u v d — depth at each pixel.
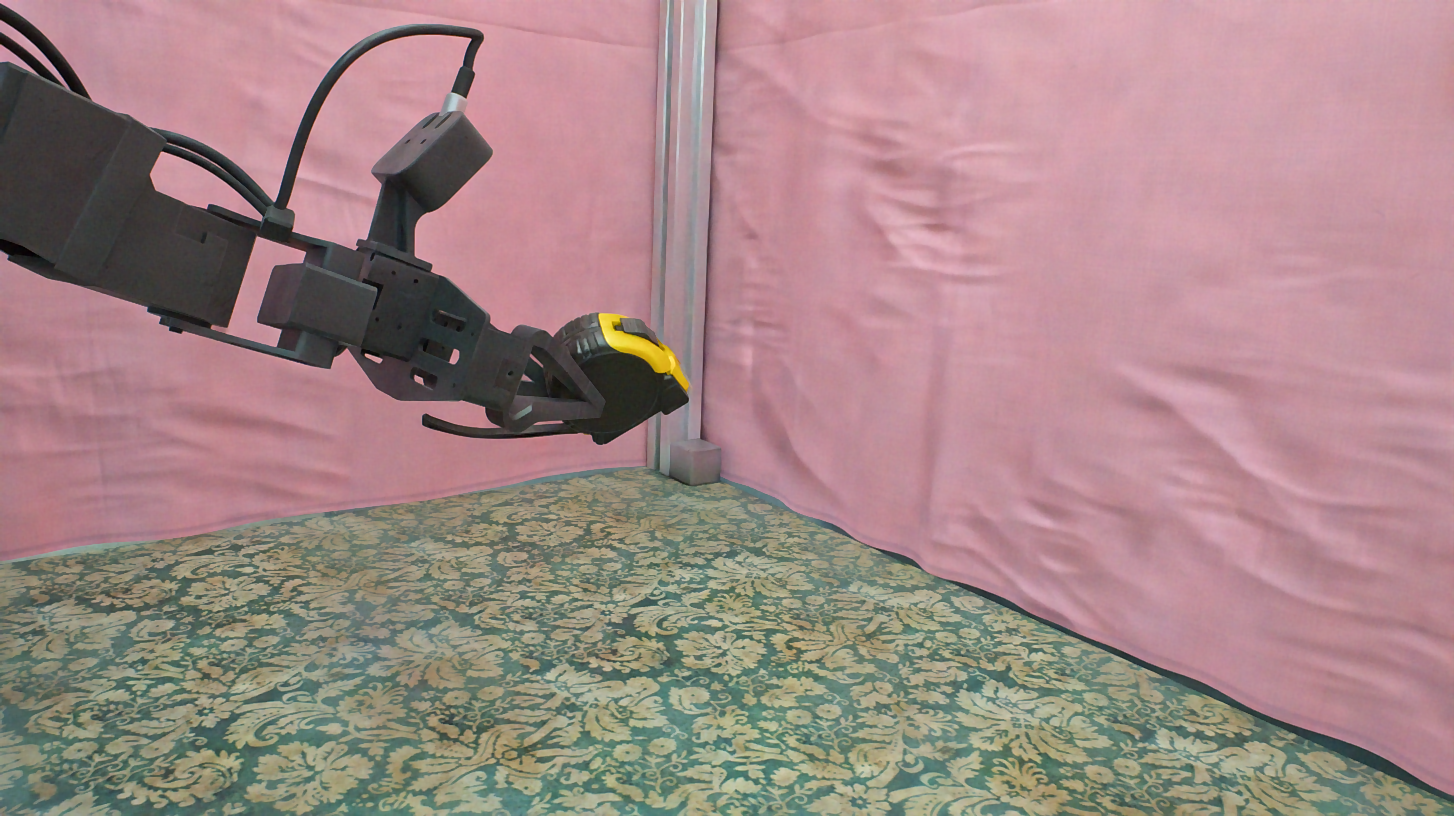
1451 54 0.427
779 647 0.582
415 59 0.748
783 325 0.846
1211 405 0.536
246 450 0.735
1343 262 0.470
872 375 0.746
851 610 0.640
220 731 0.459
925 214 0.696
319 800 0.412
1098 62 0.570
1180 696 0.539
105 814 0.392
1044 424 0.628
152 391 0.680
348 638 0.564
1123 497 0.584
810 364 0.808
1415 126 0.440
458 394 0.416
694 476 0.900
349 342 0.418
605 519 0.799
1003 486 0.663
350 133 0.733
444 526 0.763
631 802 0.424
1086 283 0.591
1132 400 0.573
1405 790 0.451
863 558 0.737
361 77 0.729
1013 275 0.640
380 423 0.791
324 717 0.478
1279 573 0.509
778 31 0.817
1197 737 0.496
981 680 0.551
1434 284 0.444
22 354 0.633
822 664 0.562
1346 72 0.461
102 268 0.350
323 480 0.776
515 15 0.798
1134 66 0.552
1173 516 0.559
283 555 0.685
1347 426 0.476
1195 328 0.538
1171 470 0.558
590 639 0.580
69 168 0.334
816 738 0.483
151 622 0.569
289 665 0.528
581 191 0.874
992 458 0.668
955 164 0.666
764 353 0.873
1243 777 0.460
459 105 0.461
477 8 0.774
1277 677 0.514
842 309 0.779
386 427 0.794
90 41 0.619
